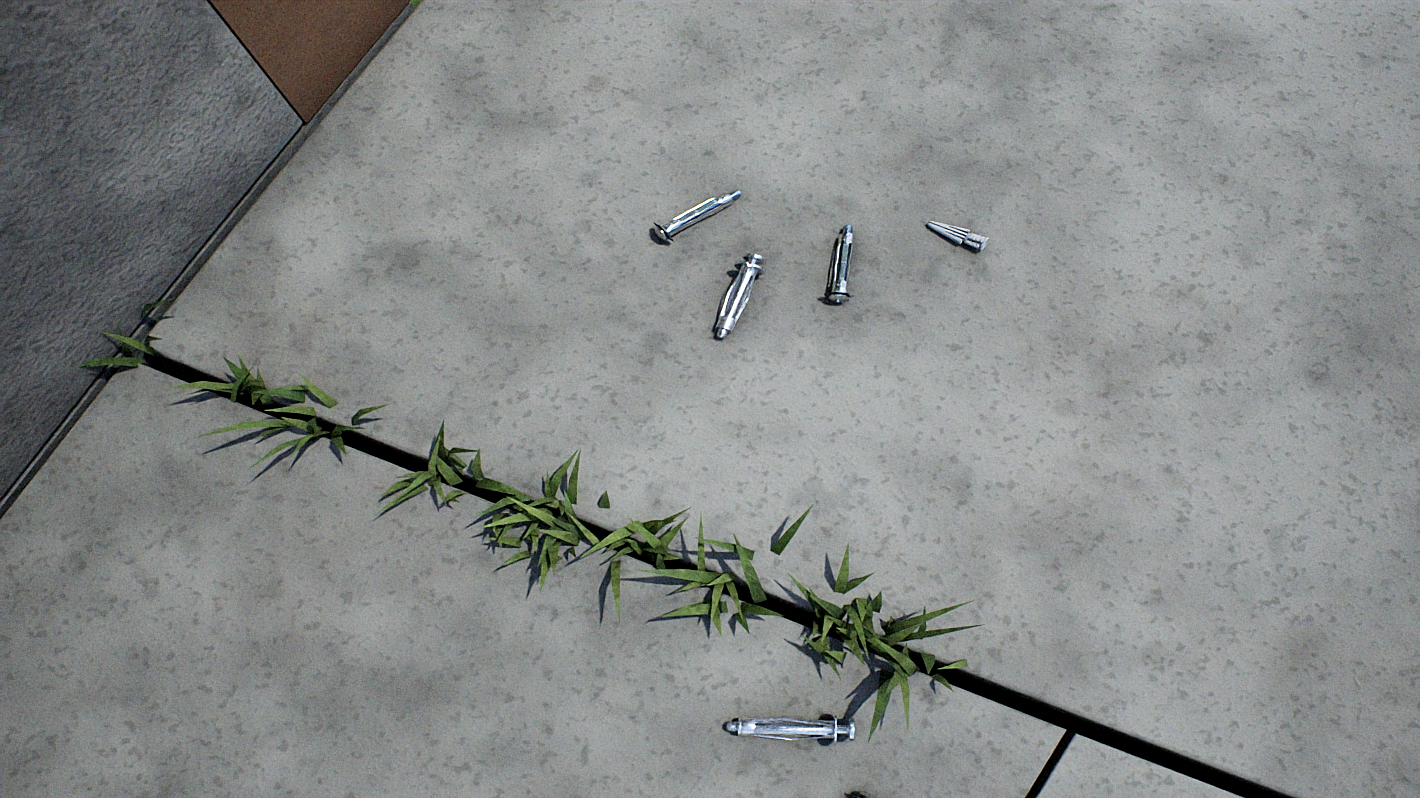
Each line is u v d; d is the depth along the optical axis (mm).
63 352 566
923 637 532
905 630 538
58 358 565
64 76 476
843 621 541
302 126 664
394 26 694
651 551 556
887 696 519
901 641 544
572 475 561
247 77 590
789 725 524
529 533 563
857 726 522
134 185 552
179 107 553
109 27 485
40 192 497
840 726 522
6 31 441
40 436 582
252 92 600
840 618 550
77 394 593
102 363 588
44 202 502
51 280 532
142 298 604
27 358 543
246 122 609
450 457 577
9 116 461
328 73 656
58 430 595
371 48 685
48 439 594
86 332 575
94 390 605
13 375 540
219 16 549
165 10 510
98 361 589
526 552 563
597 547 541
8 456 566
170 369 662
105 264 562
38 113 473
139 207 564
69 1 460
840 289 605
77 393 593
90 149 512
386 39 694
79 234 534
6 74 450
